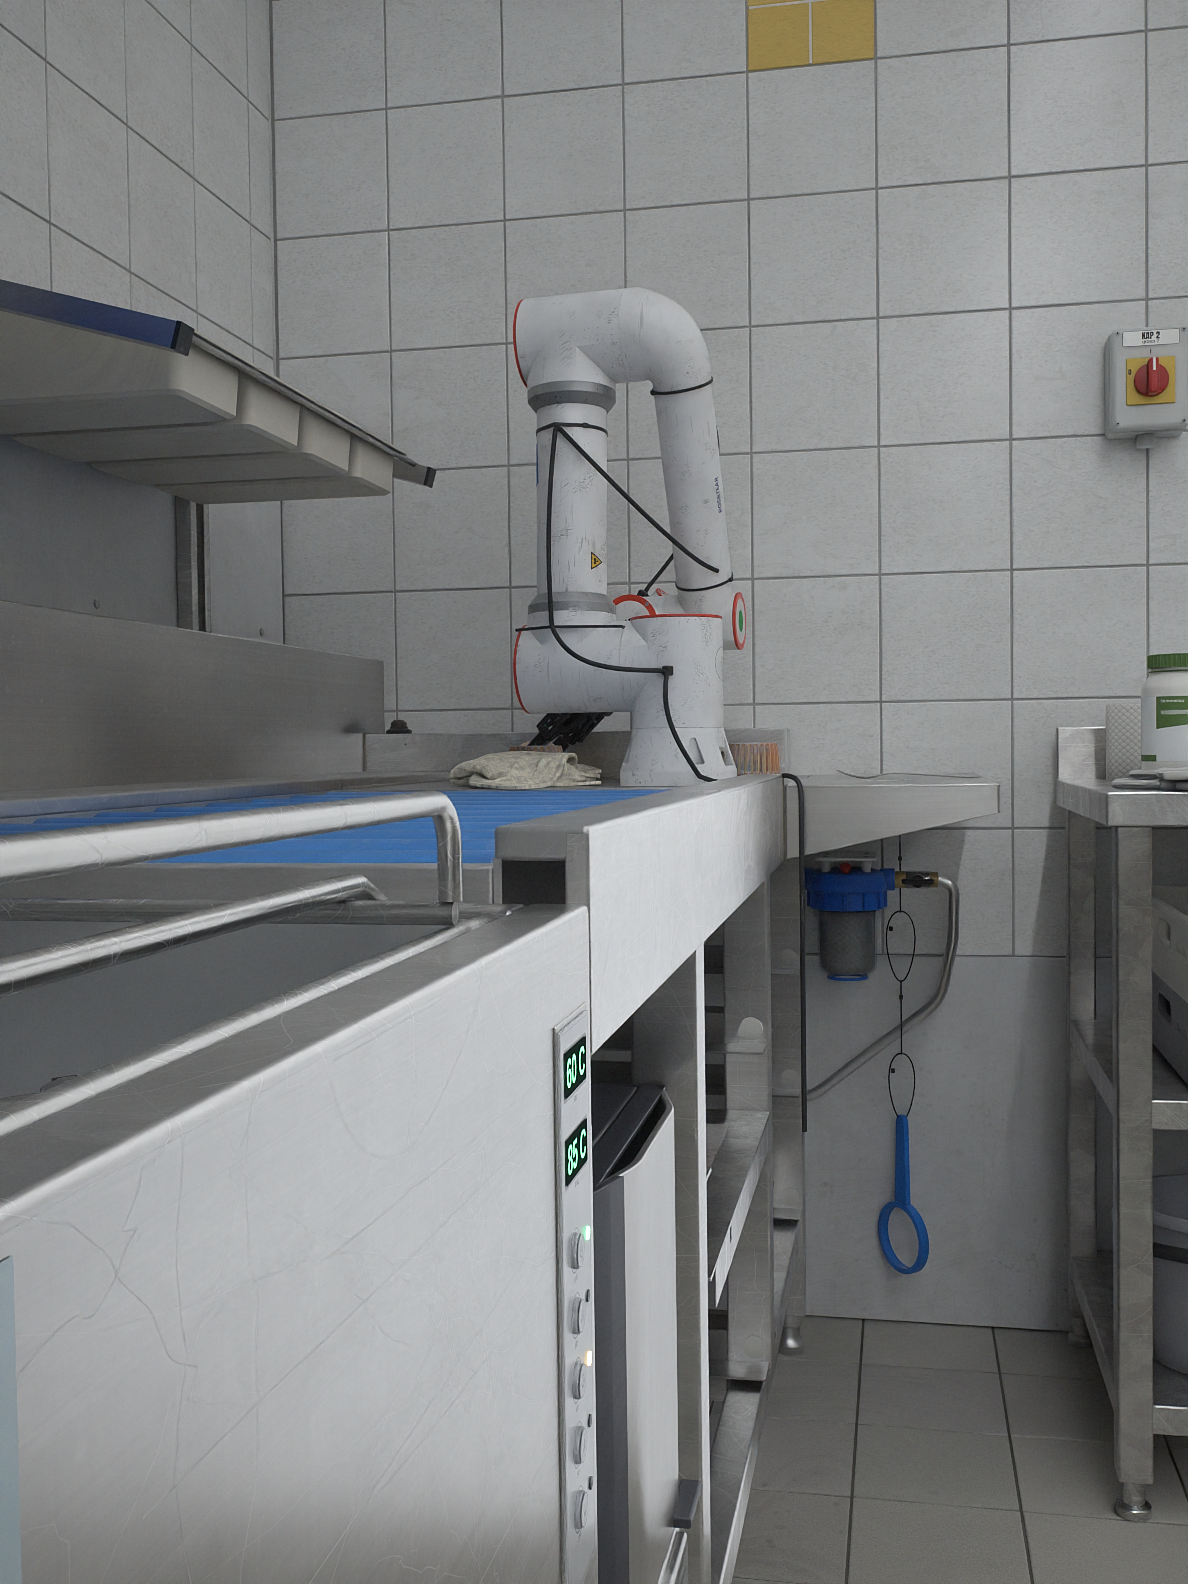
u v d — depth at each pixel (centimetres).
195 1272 29.8
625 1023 170.7
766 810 156.4
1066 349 229.3
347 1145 37.9
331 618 254.1
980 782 179.5
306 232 252.8
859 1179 238.3
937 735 234.9
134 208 208.4
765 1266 168.6
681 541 200.2
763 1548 171.8
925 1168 236.2
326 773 225.8
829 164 235.4
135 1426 27.4
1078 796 200.7
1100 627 229.6
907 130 232.9
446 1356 46.0
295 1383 34.6
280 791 170.9
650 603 206.3
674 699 184.9
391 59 248.9
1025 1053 232.6
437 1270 45.2
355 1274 38.4
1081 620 230.1
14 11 180.4
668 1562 98.7
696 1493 104.1
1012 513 231.7
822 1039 238.7
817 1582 164.7
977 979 233.7
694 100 239.2
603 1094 107.2
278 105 253.0
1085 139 227.8
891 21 232.9
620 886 75.1
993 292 231.1
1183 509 226.7
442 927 65.6
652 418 242.2
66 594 188.5
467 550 249.0
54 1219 24.8
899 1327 236.1
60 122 190.1
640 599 206.3
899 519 235.0
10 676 145.9
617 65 241.5
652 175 240.9
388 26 248.8
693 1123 110.3
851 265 235.2
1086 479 229.3
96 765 161.3
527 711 194.9
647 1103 104.3
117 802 135.3
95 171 198.4
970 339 232.0
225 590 232.9
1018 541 231.6
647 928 82.9
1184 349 218.6
